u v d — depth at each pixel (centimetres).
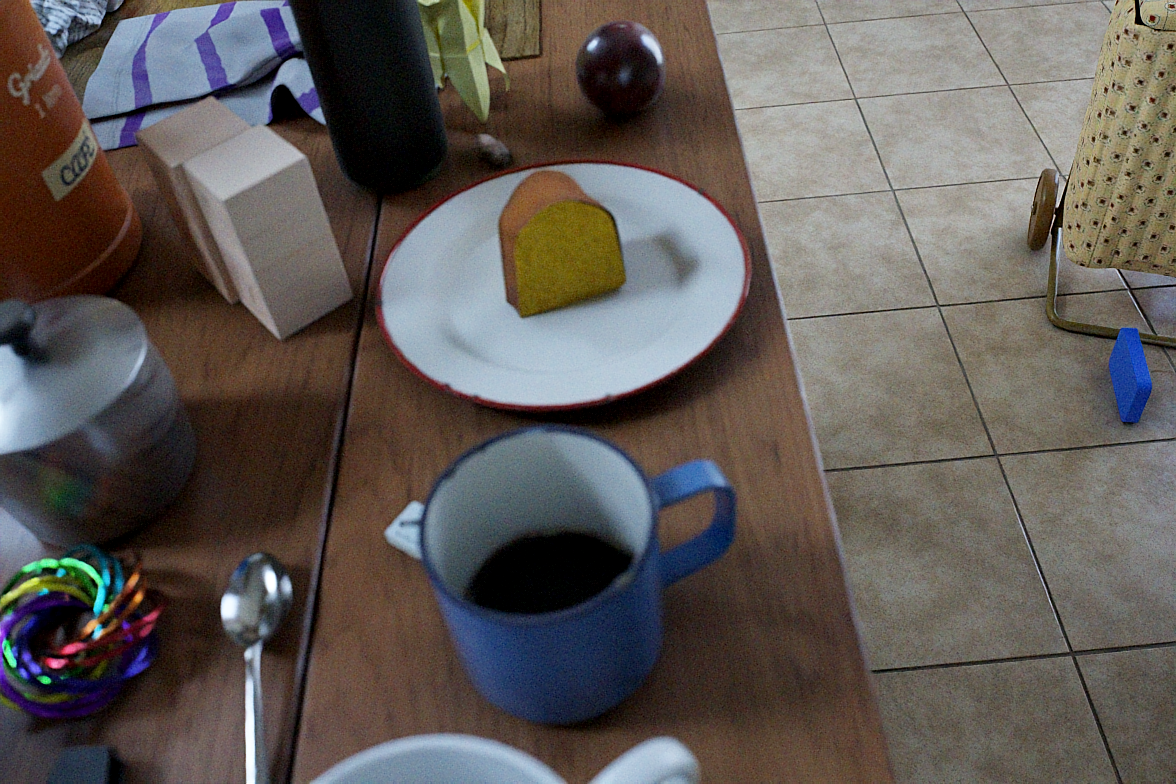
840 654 38.9
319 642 41.3
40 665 40.5
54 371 41.1
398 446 48.0
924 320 158.2
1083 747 111.7
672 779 27.6
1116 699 115.0
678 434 46.9
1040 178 164.6
